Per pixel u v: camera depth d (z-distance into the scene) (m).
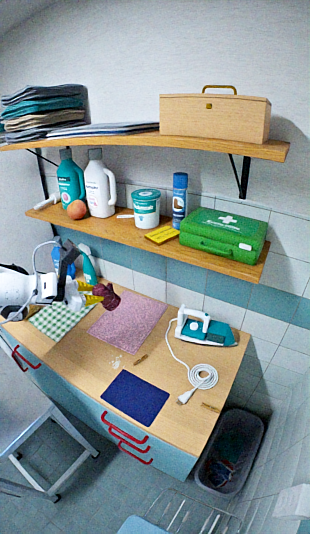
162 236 0.805
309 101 0.520
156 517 1.011
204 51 0.577
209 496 1.109
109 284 0.810
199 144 0.483
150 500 1.103
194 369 0.931
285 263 0.820
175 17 0.540
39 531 0.853
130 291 1.336
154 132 0.647
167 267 1.127
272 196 0.732
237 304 1.030
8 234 1.122
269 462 0.874
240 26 0.483
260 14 0.434
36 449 1.319
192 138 0.503
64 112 0.796
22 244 1.219
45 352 0.993
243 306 1.018
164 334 1.090
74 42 0.729
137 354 1.002
